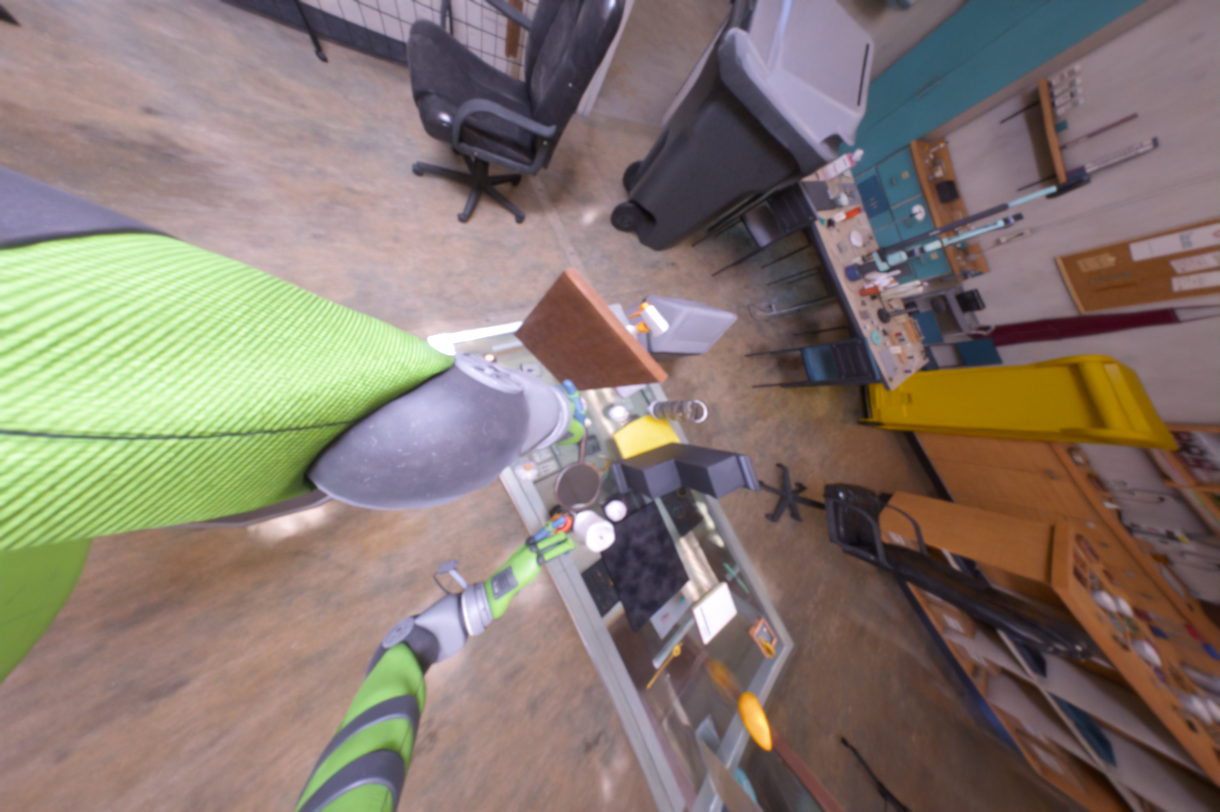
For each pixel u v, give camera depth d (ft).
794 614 7.285
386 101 5.061
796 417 9.087
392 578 3.914
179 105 3.947
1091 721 8.511
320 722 3.524
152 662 3.131
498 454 0.297
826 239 6.638
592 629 2.015
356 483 0.241
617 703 2.013
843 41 4.415
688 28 9.822
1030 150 8.891
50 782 2.949
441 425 0.252
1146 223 8.308
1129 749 8.528
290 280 3.997
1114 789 9.213
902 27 8.315
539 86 3.839
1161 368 8.920
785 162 4.744
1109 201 8.468
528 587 4.642
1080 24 7.563
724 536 2.780
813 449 9.168
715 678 3.763
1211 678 7.821
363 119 4.839
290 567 3.536
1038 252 9.271
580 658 4.829
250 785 3.320
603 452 3.895
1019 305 9.810
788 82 3.879
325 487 0.249
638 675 3.993
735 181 5.173
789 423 8.852
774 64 3.851
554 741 4.502
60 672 2.971
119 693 3.063
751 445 7.838
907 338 7.179
